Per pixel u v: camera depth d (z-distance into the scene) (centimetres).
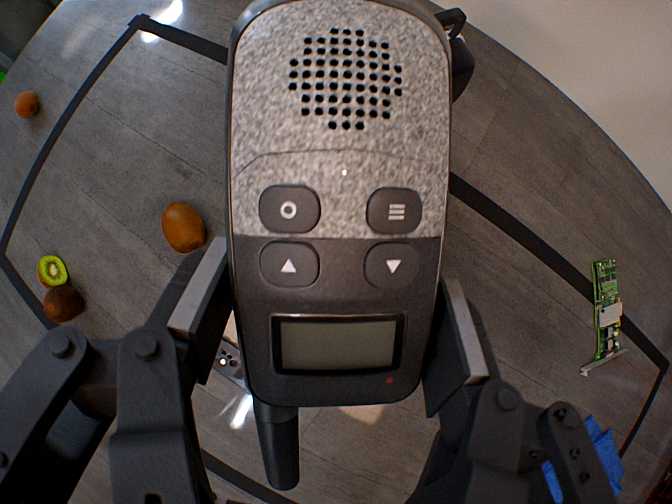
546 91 44.4
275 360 7.7
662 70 25.4
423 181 7.1
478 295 41.4
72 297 35.1
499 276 41.7
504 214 42.3
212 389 38.9
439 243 7.7
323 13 6.2
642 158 41.8
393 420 39.7
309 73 6.6
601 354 41.1
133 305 39.0
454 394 7.1
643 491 40.5
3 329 37.0
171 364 5.3
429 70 6.7
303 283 7.1
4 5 66.2
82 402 5.1
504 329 41.2
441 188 7.4
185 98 41.3
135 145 40.5
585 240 42.9
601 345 41.5
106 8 41.8
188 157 40.7
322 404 8.4
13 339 37.0
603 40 29.8
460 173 42.4
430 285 7.9
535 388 40.9
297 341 7.8
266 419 9.0
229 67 6.7
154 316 6.6
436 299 8.7
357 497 38.6
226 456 38.2
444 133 7.1
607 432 40.3
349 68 6.2
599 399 41.3
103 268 39.1
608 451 38.0
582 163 43.8
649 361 42.4
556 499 36.7
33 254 38.4
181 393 5.1
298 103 6.3
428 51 6.6
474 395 6.5
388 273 7.3
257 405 9.0
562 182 43.3
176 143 40.8
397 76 6.4
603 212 43.4
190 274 8.0
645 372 42.2
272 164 6.7
